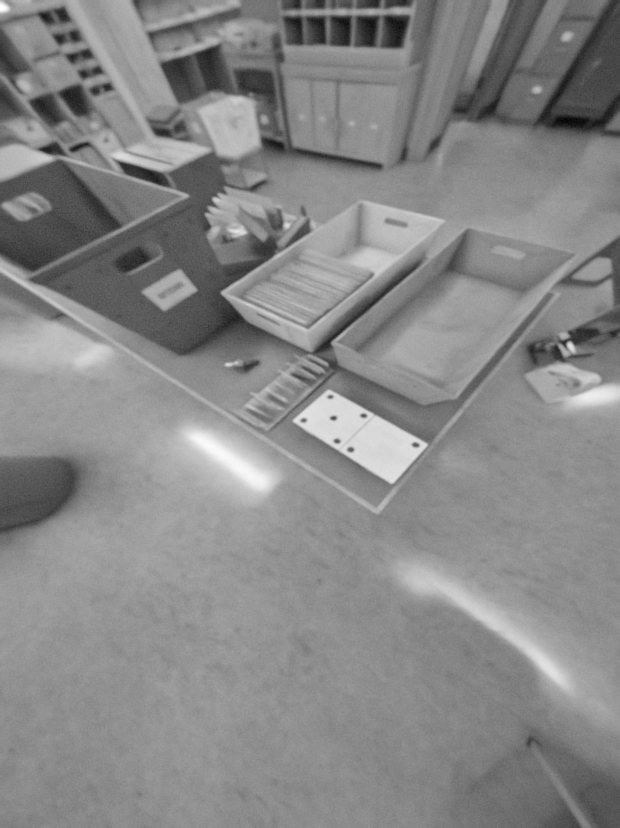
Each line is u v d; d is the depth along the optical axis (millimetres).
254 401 490
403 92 1912
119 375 1517
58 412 1429
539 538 991
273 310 472
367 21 1763
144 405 1407
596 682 807
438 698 817
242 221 528
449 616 906
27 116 2095
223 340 579
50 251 505
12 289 1521
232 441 1271
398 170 2381
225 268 555
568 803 629
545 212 1925
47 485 1126
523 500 1055
